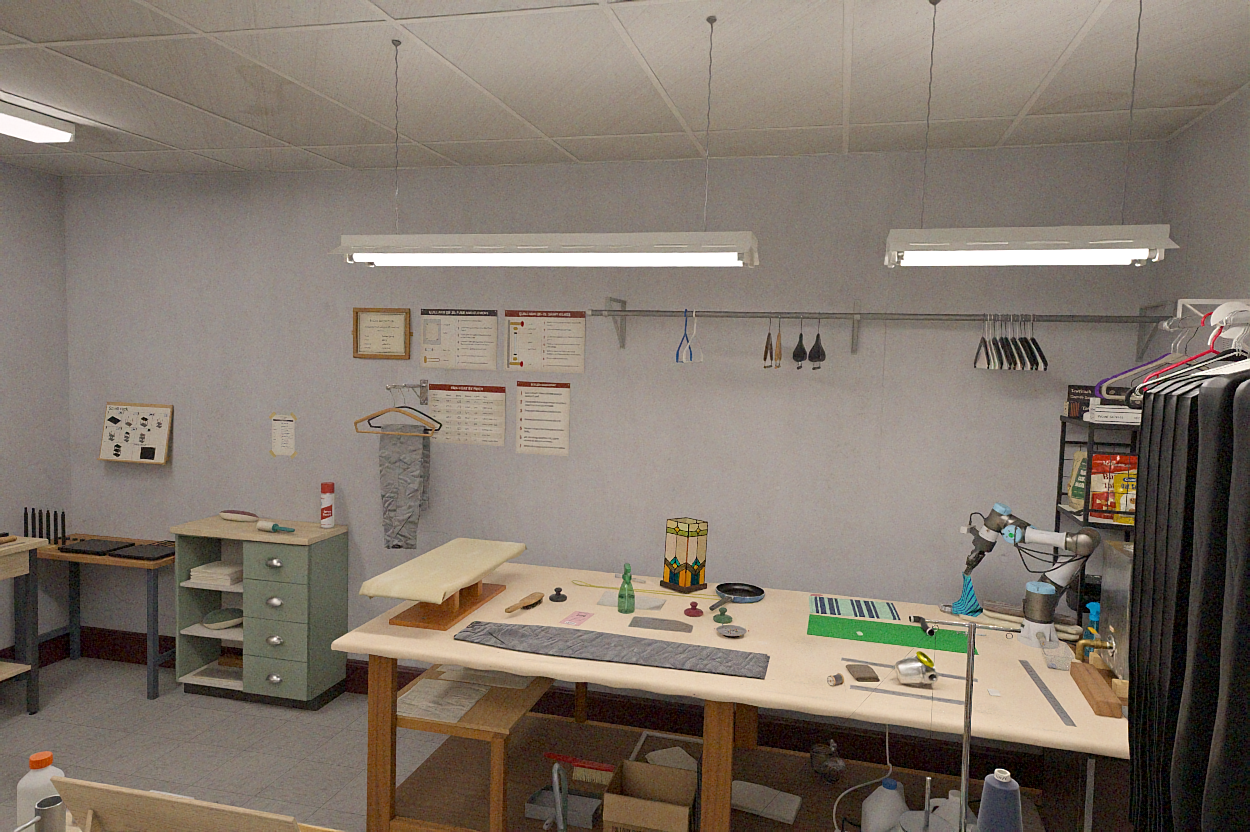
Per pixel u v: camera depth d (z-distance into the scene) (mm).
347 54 2535
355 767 3600
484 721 2751
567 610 3061
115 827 1345
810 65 2512
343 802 3329
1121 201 3323
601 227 3872
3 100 3197
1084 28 2196
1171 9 2087
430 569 2949
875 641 2815
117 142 3798
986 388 3492
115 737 3841
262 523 4129
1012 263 2072
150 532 4642
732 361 3756
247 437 4443
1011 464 3486
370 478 4270
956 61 2457
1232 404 1410
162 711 4110
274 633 4085
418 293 4134
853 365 3622
